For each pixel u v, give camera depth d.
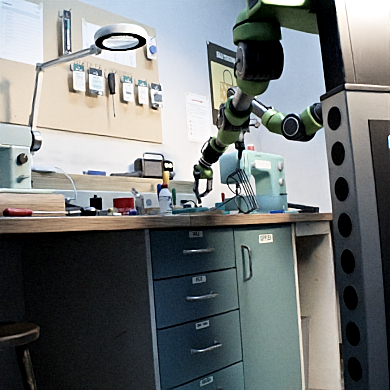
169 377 1.552
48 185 1.880
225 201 2.290
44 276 1.860
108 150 2.404
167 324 1.573
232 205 2.264
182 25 2.948
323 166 3.179
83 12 2.346
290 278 2.185
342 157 1.307
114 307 1.621
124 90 2.447
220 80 3.176
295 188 3.298
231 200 2.268
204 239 1.760
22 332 1.240
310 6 1.399
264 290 2.017
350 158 1.275
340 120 1.308
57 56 2.205
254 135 3.417
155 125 2.651
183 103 2.875
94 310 1.681
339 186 1.325
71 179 1.906
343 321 1.324
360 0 1.354
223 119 1.823
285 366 2.082
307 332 2.468
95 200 1.895
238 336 1.851
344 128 1.293
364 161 1.279
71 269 1.760
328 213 2.477
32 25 2.112
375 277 1.254
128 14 2.605
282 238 2.168
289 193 3.324
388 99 1.325
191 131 2.896
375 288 1.250
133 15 2.634
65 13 2.209
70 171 2.219
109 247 1.640
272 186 2.433
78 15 2.320
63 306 1.786
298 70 3.299
